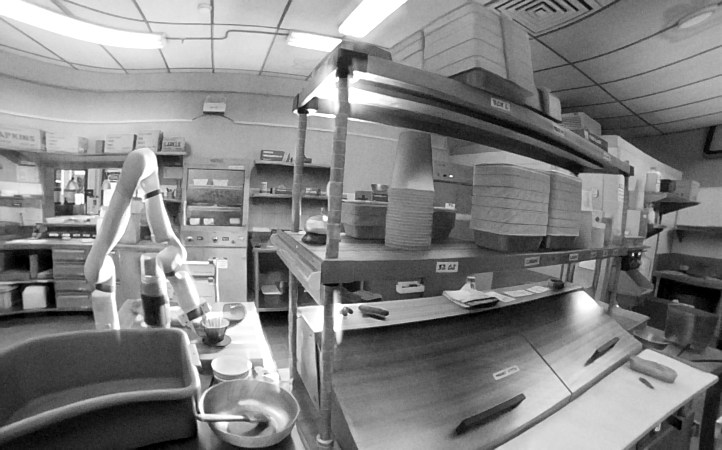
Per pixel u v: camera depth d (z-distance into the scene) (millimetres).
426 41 801
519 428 644
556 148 1067
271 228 3998
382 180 4513
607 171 1268
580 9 1514
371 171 4433
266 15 2150
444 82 635
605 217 1102
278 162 3670
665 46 1774
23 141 2448
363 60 558
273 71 3559
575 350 941
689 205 2790
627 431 611
